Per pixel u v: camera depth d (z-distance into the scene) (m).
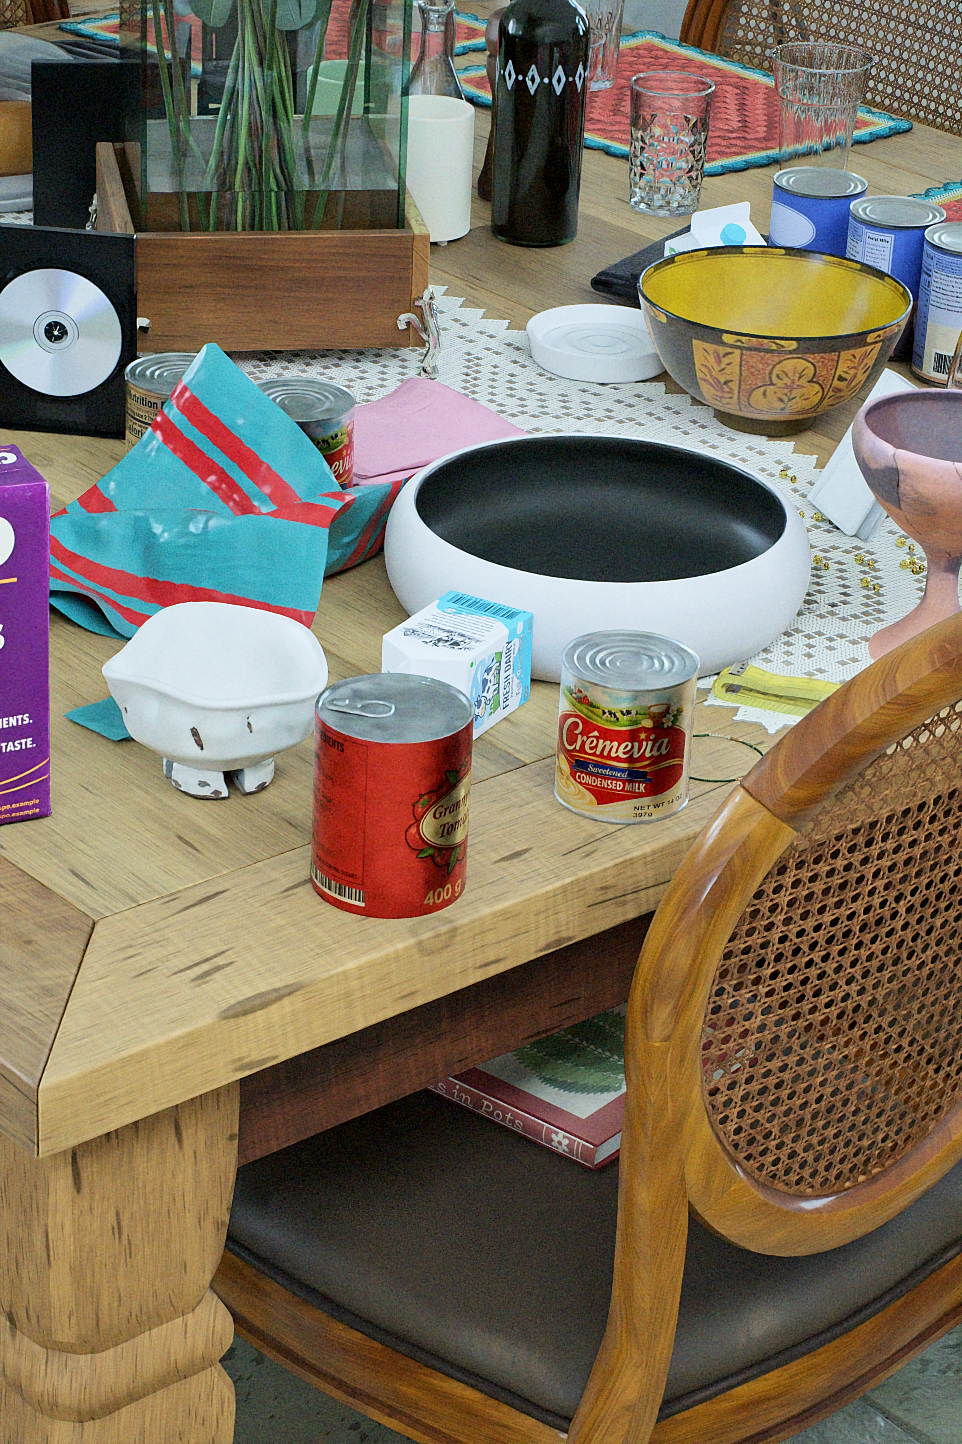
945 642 1.876
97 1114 1.794
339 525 2.260
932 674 1.867
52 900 1.928
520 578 2.162
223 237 2.596
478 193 3.076
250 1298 2.255
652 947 1.884
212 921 1.915
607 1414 2.055
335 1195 2.242
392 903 1.922
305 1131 1.998
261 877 1.962
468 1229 2.207
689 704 2.025
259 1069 1.864
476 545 2.357
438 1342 2.152
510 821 2.035
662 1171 1.966
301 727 2.014
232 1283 2.266
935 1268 2.267
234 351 2.700
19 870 1.957
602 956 2.120
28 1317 1.921
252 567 2.230
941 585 2.233
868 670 1.871
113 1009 1.829
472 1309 2.151
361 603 2.298
